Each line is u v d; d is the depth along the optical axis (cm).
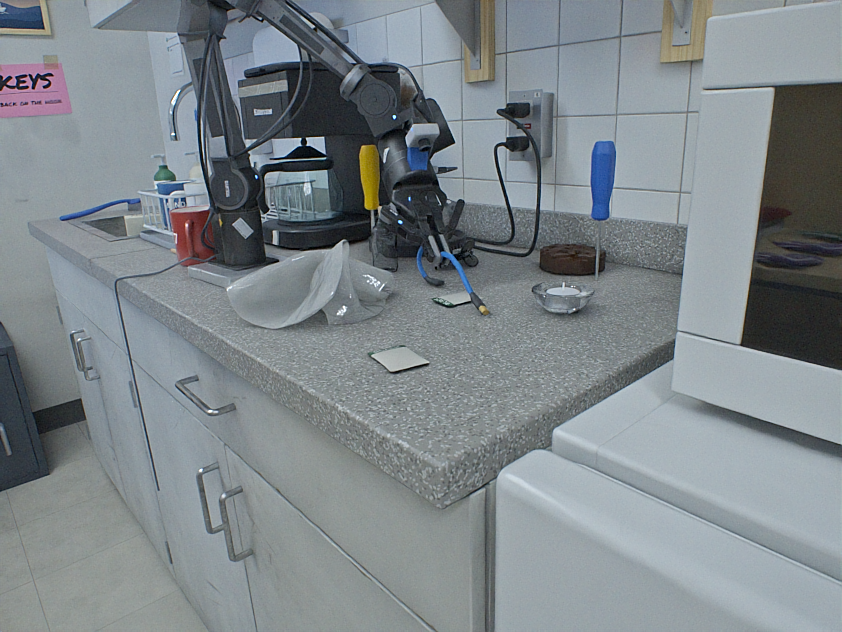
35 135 211.4
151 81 233.4
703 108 36.5
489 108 106.4
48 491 194.9
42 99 210.2
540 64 96.0
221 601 109.0
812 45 31.3
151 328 99.7
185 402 94.3
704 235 38.4
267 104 105.7
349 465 55.8
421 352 59.0
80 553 164.9
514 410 46.5
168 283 90.6
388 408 47.7
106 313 126.0
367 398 49.6
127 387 127.3
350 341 62.9
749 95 34.3
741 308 37.7
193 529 111.8
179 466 108.0
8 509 185.7
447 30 109.5
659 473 35.8
